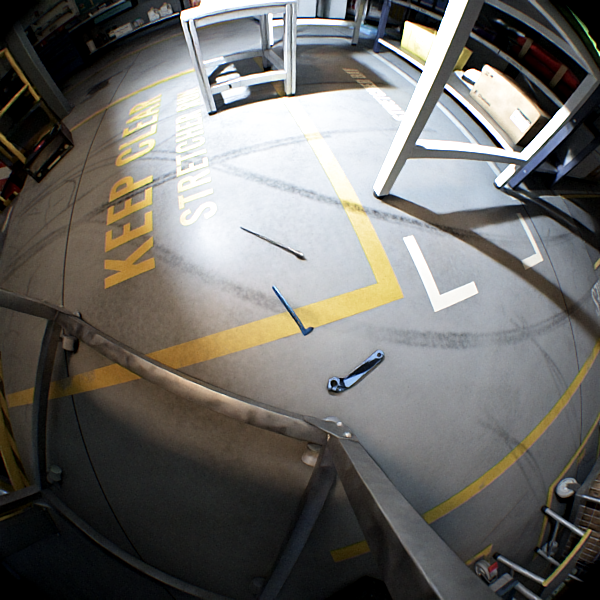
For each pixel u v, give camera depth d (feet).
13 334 1.759
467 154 1.613
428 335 1.887
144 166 2.322
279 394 1.764
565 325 1.924
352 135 2.449
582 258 2.234
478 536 1.306
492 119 2.251
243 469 1.605
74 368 1.732
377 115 2.599
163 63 3.349
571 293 2.045
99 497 1.395
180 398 1.731
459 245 2.112
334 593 1.202
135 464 1.552
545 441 1.561
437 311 1.940
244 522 1.470
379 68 3.124
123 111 2.758
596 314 1.979
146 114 2.652
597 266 2.220
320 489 1.263
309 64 3.031
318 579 1.278
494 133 2.207
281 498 1.546
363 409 1.741
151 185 2.237
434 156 1.627
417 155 1.597
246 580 1.254
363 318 1.915
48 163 2.343
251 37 3.629
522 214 2.306
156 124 2.550
